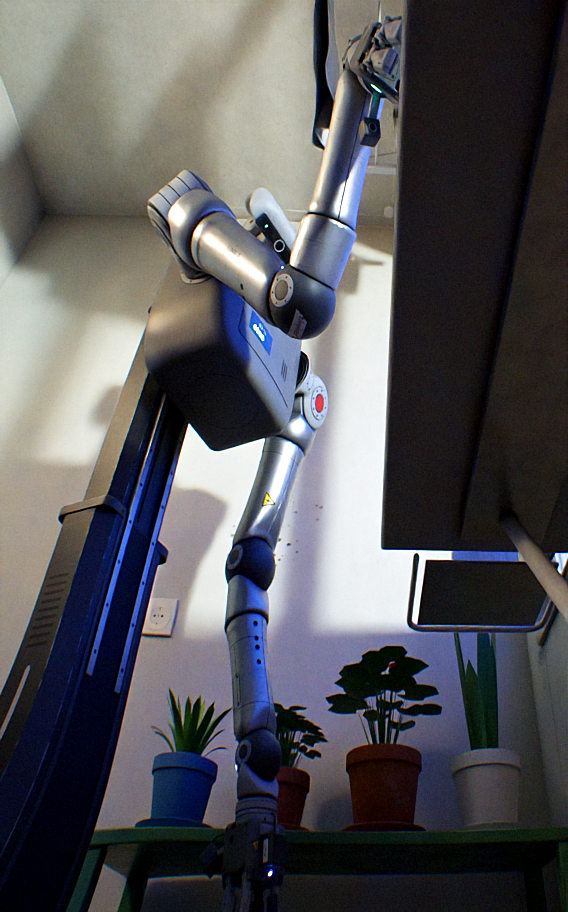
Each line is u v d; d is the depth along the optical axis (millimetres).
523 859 1047
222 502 1650
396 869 1082
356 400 1913
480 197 512
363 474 1737
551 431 685
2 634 1373
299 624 1453
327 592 1508
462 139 479
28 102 2148
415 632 1460
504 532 817
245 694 935
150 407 1034
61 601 788
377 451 1792
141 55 2066
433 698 1366
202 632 1423
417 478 762
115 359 1957
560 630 1209
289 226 1302
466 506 782
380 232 2505
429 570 894
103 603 821
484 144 482
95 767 742
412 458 736
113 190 2395
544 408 660
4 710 711
